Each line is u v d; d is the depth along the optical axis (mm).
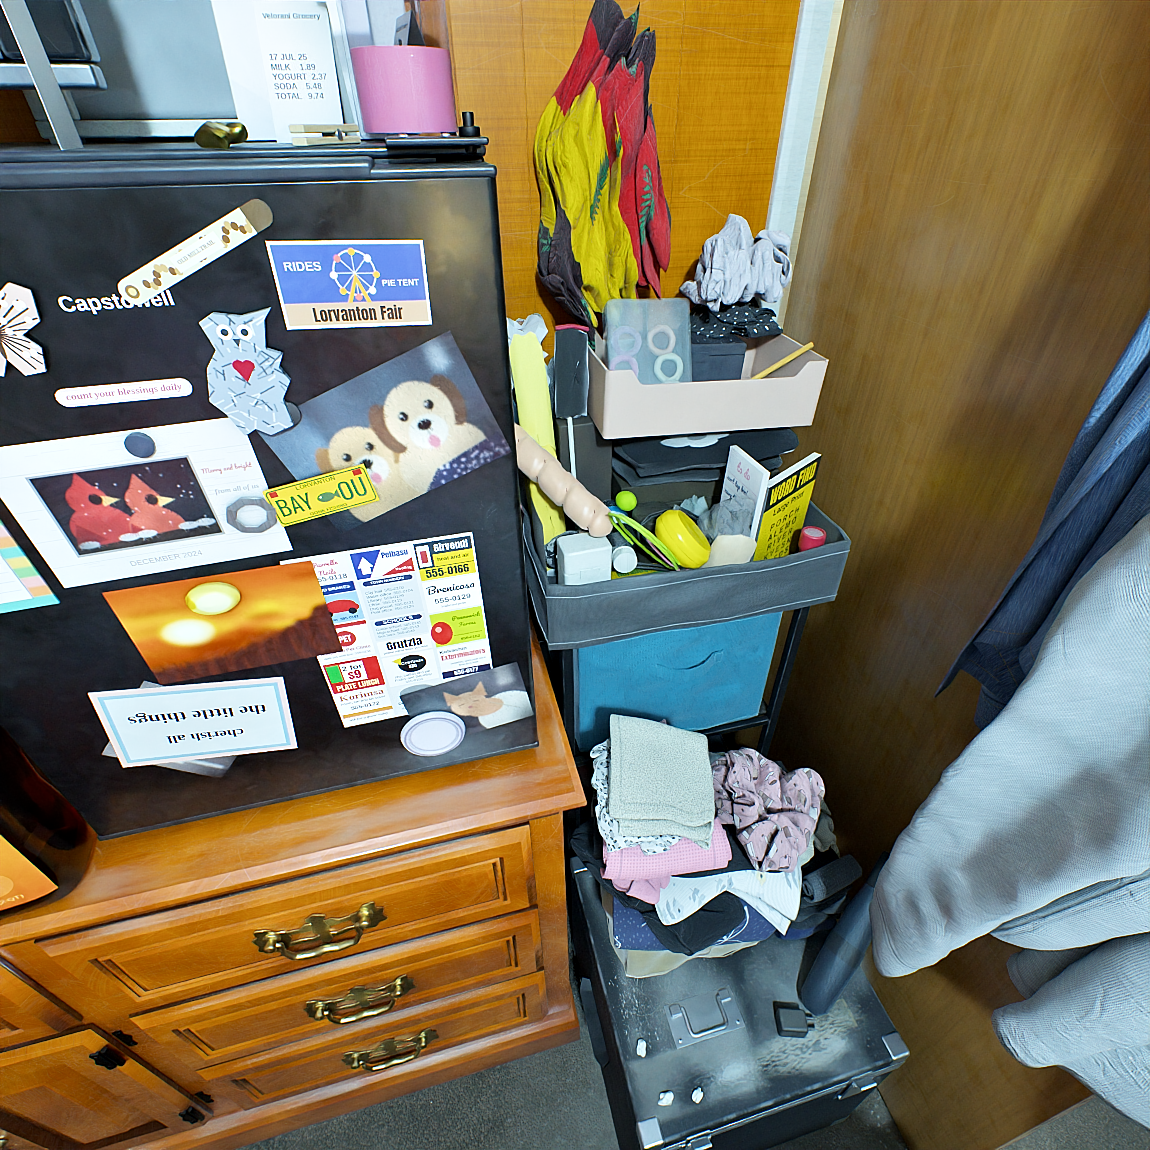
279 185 336
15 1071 709
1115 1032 455
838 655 975
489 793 654
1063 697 421
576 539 726
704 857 664
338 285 370
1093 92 504
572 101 731
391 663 556
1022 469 617
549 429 766
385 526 474
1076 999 478
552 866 783
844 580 930
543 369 731
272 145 399
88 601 449
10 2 318
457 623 548
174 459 406
